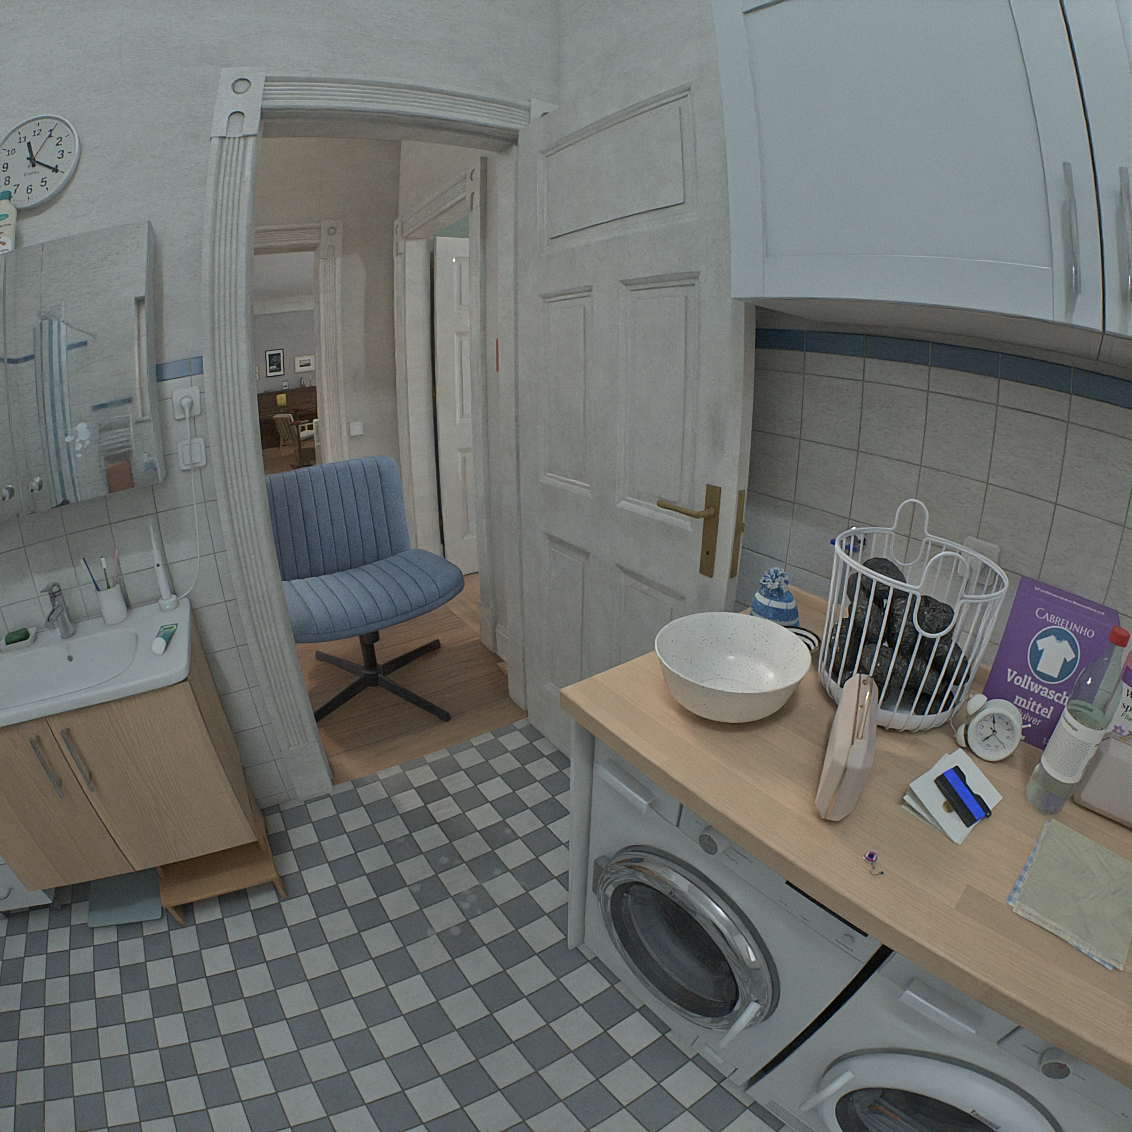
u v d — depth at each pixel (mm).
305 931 1144
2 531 879
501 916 1278
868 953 467
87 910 952
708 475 1145
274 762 1573
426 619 3036
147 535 1172
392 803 1691
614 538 1463
